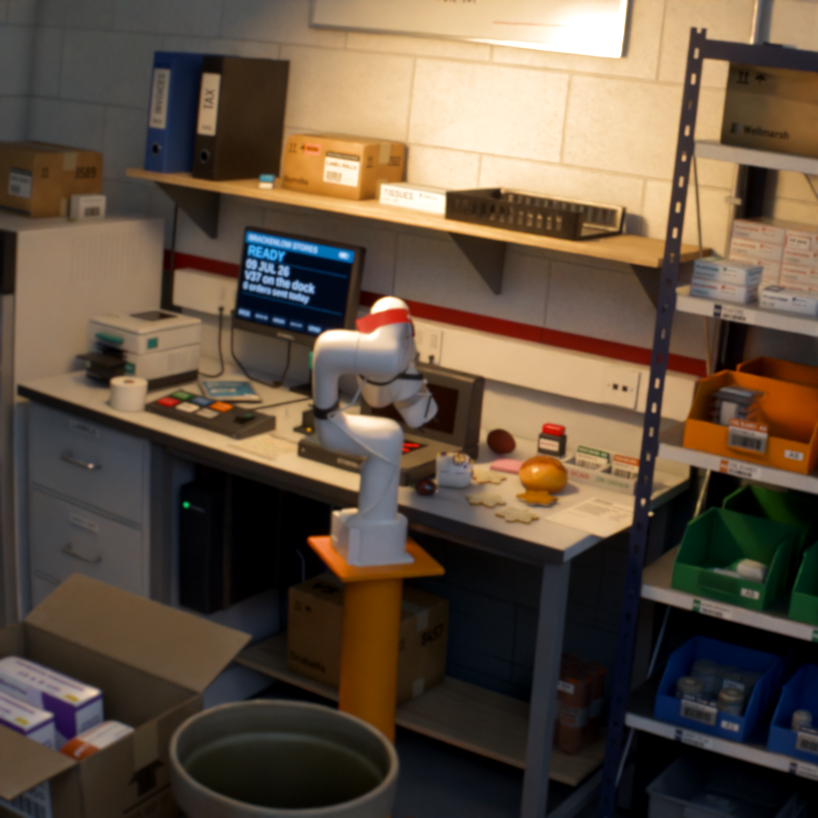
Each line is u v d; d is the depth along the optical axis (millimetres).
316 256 3408
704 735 2813
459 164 3441
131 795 1467
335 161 3322
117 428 3139
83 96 3955
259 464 2965
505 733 3309
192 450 3043
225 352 3790
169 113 3431
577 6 3250
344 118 3566
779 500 3149
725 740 2797
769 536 2936
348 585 2735
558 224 3265
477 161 3420
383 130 3521
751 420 2820
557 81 3308
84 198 3567
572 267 3347
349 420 2695
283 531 3475
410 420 2874
